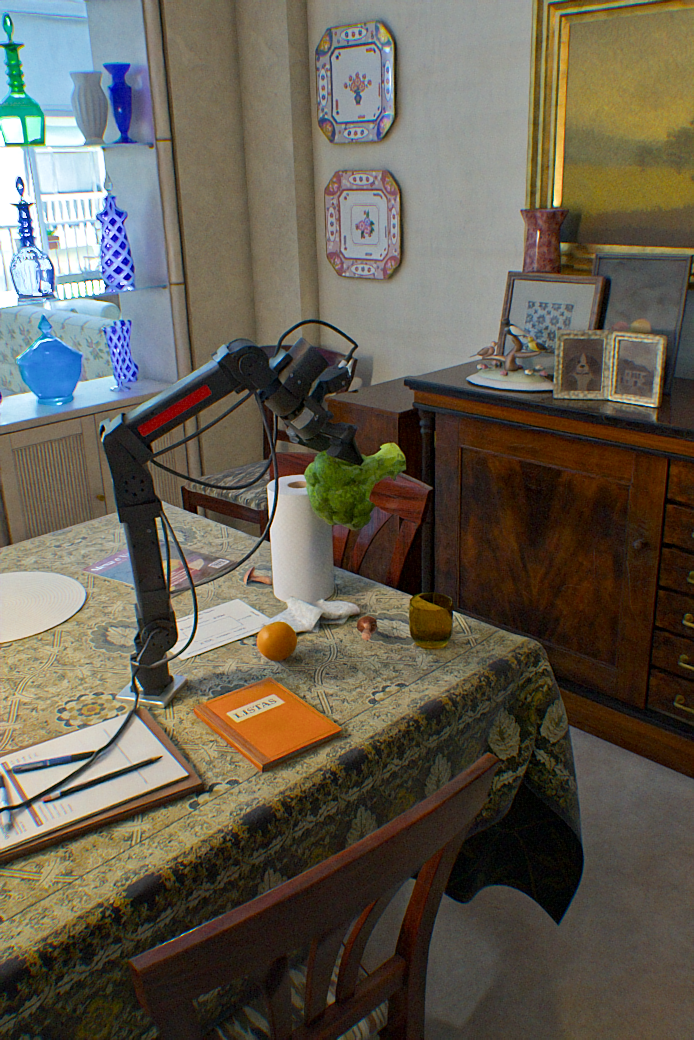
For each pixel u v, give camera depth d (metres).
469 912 2.136
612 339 2.497
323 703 1.550
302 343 1.462
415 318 3.452
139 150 3.513
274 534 1.871
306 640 1.755
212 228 3.676
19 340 6.407
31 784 1.342
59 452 3.448
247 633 1.783
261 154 3.638
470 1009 1.894
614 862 2.271
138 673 1.556
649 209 2.699
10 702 1.583
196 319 3.722
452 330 3.347
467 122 3.069
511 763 1.675
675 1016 1.864
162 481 3.807
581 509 2.621
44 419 3.365
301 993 1.363
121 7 3.358
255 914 0.929
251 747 1.415
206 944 0.908
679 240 2.663
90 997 1.125
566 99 2.784
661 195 2.664
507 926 2.094
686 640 2.501
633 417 2.387
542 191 2.896
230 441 3.989
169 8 3.333
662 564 2.485
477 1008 1.895
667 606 2.509
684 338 2.755
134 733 1.455
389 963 1.275
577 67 2.734
